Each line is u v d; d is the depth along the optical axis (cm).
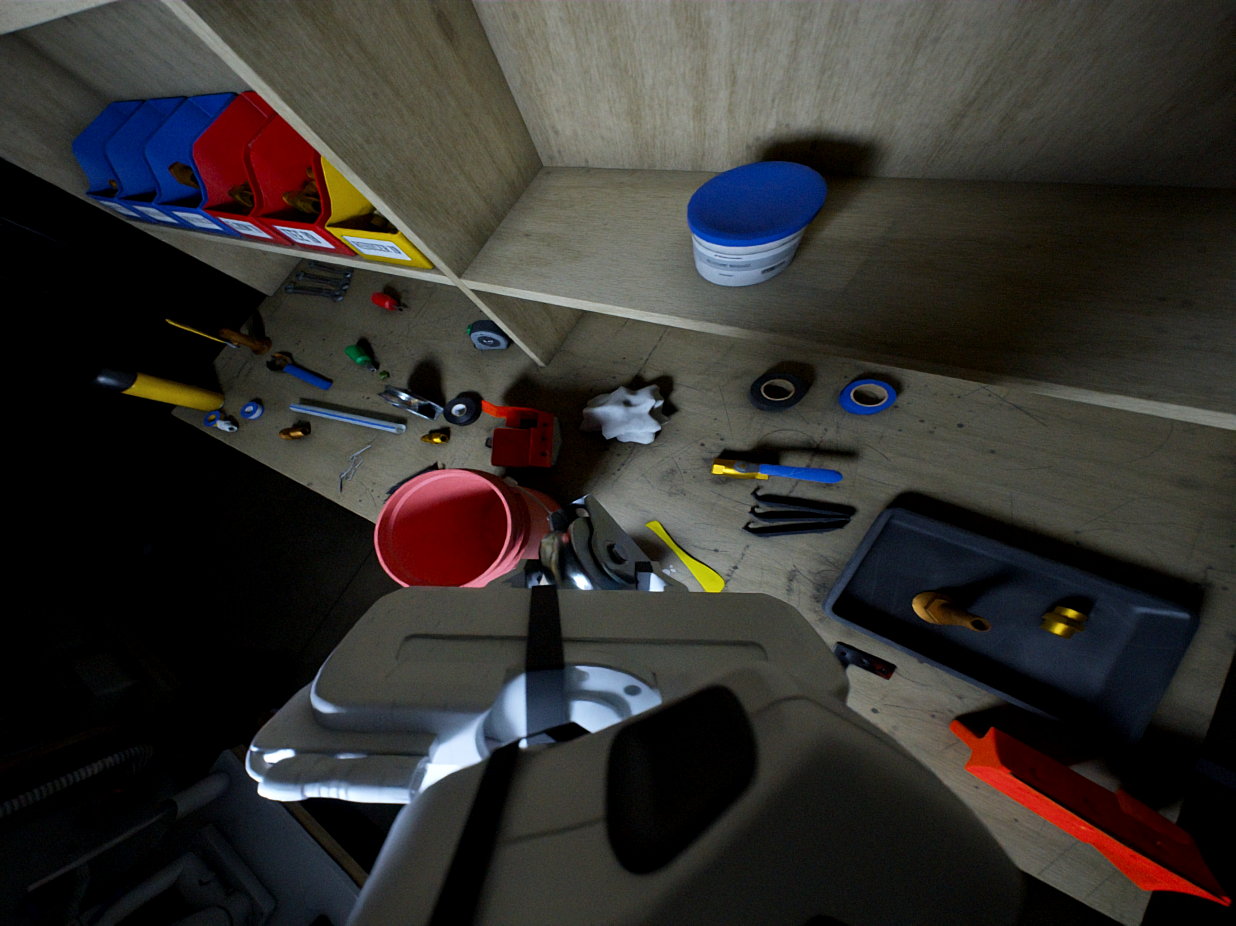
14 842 114.9
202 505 206.1
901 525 44.6
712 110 31.0
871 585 43.5
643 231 36.4
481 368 69.5
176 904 112.6
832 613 41.1
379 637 14.4
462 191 36.6
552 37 30.0
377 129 28.5
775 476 50.2
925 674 40.1
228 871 108.6
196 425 86.7
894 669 40.6
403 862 6.8
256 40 21.6
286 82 23.4
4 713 136.9
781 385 53.1
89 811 127.2
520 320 53.4
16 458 272.0
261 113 51.0
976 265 27.2
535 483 59.3
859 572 44.2
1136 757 34.5
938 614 39.3
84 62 55.3
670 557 50.6
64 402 280.0
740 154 33.8
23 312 302.9
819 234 31.3
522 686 12.1
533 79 33.9
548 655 12.1
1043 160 26.5
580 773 6.9
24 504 233.5
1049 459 43.0
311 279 91.5
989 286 26.5
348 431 73.4
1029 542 41.2
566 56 31.0
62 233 387.7
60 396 284.4
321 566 172.5
